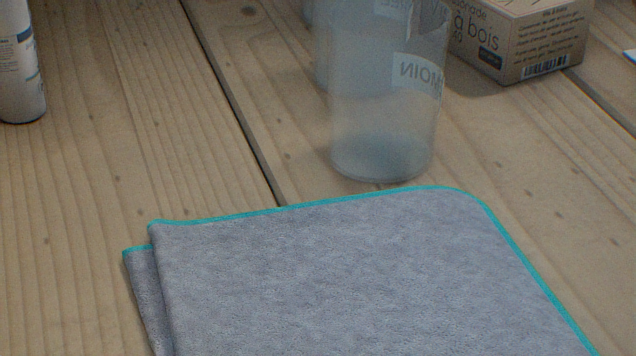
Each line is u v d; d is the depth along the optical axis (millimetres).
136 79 664
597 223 500
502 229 497
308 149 576
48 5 772
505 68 606
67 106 642
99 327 469
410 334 433
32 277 504
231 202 542
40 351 460
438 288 455
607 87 605
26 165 589
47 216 546
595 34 660
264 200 541
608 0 698
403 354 424
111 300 484
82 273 503
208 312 455
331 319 445
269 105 620
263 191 547
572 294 460
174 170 572
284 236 497
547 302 448
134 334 463
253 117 610
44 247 523
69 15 754
